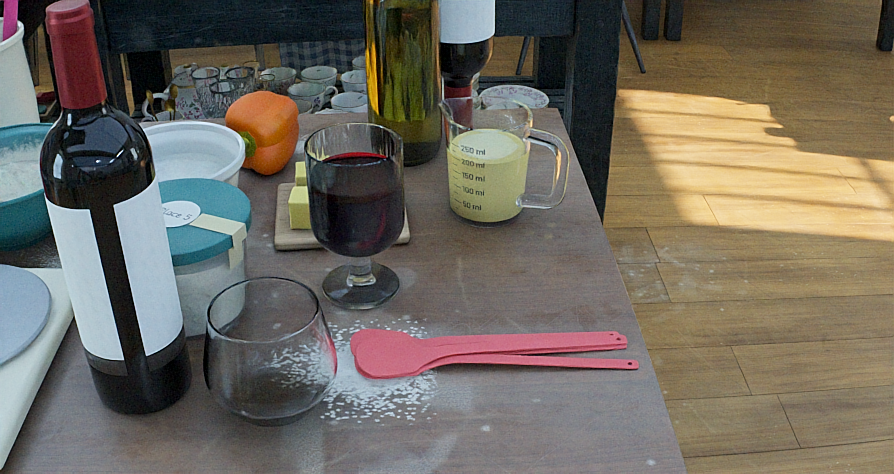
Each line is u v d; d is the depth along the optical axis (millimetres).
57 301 770
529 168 970
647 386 689
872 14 4221
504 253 842
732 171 2885
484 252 845
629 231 2617
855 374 2065
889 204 2695
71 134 574
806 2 4323
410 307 783
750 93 3382
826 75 3539
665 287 2392
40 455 655
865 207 2684
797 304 2302
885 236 2546
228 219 735
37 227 852
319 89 2224
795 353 2145
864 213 2655
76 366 737
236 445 659
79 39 547
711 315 2285
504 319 764
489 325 759
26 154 941
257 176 979
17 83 964
